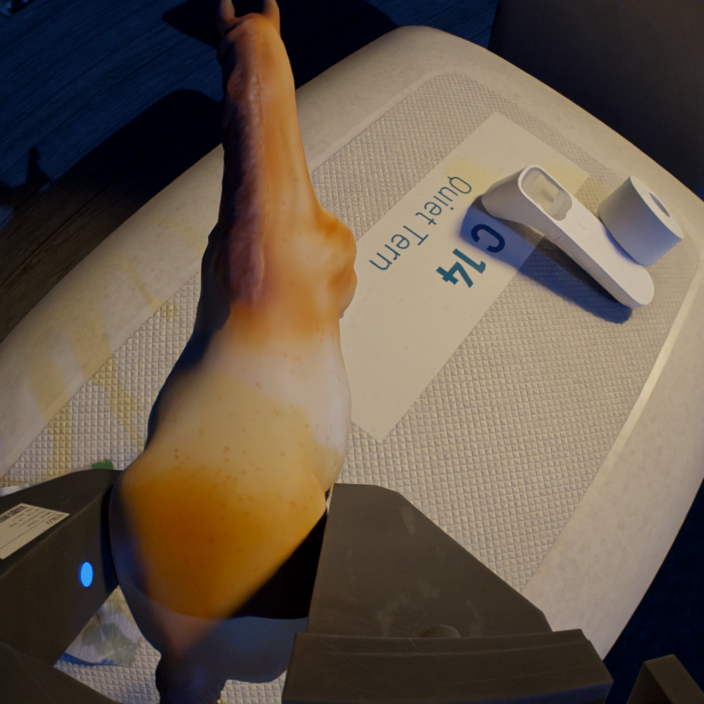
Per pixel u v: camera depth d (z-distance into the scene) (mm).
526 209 371
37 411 316
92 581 103
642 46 552
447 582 83
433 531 103
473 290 382
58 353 336
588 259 370
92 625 257
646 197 364
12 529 87
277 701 267
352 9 1452
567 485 336
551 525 325
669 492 359
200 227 384
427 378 353
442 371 357
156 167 1144
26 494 107
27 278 1007
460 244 396
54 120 1180
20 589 74
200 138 1187
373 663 53
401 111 444
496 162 433
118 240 407
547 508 329
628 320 390
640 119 649
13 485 294
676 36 501
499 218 410
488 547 316
